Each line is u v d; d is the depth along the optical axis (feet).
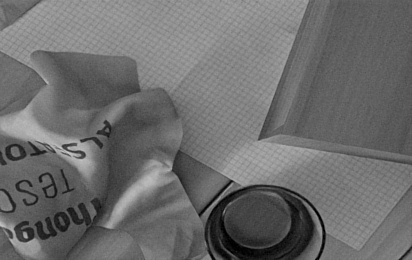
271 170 1.883
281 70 1.904
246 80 1.901
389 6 1.307
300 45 1.878
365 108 1.299
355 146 1.295
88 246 1.870
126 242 1.871
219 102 1.897
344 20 1.285
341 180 1.881
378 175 1.882
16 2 1.894
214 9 1.916
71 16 1.915
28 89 1.902
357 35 1.292
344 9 1.285
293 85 1.843
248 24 1.913
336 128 1.285
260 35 1.911
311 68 1.271
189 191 1.881
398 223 1.875
